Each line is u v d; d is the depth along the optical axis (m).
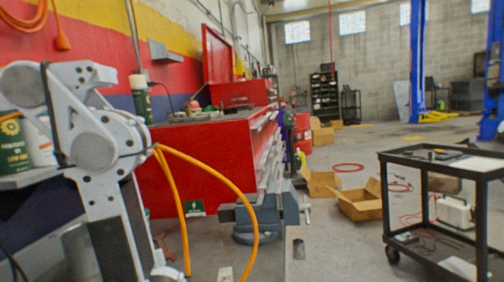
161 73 1.733
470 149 1.870
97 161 0.307
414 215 2.823
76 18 1.095
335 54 9.918
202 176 1.204
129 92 1.377
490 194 3.146
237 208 0.841
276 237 0.846
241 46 4.598
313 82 10.158
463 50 9.497
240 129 1.147
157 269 0.402
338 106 9.800
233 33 3.931
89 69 0.301
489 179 1.433
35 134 0.766
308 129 5.827
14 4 0.862
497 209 2.805
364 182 3.882
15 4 0.865
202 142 1.175
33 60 0.899
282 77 10.258
